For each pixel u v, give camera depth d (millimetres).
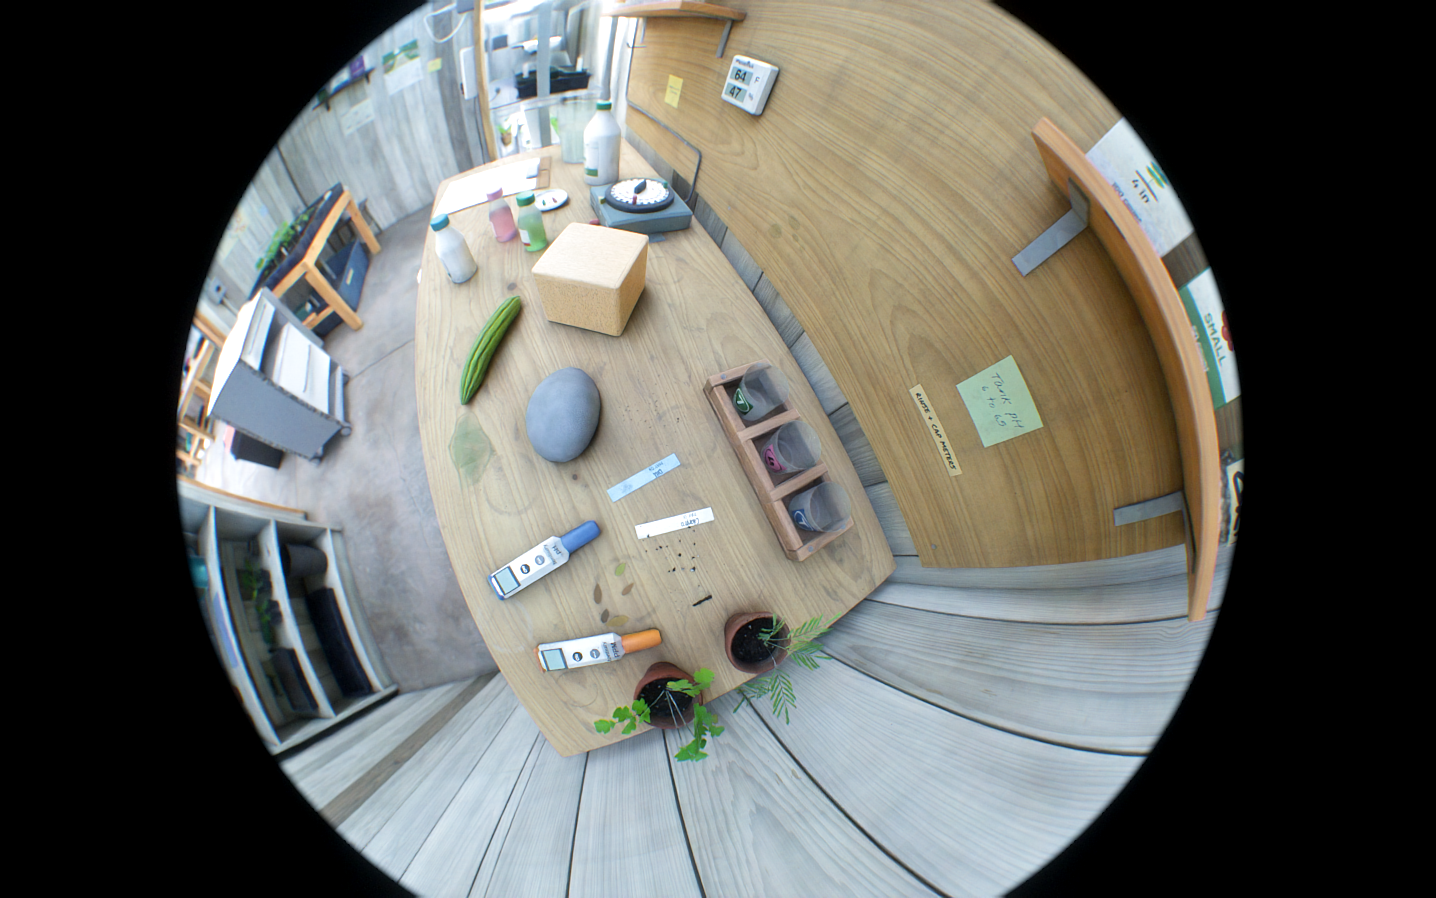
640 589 349
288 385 440
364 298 1073
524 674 282
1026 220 116
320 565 584
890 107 144
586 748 268
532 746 346
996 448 238
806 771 199
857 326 355
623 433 396
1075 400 141
